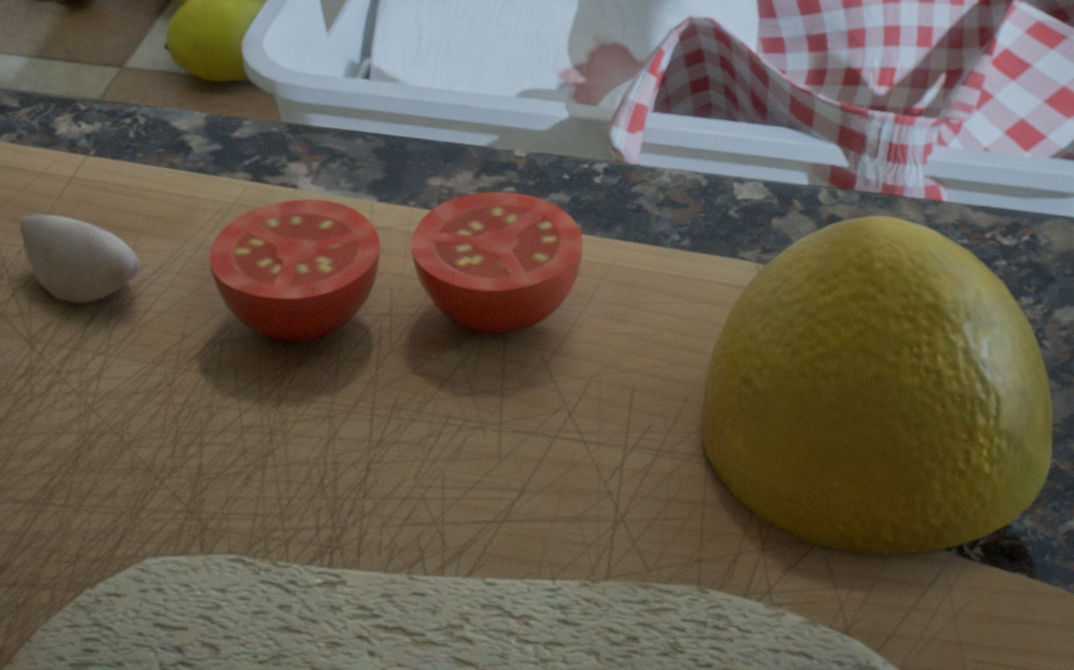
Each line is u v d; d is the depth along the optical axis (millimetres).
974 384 457
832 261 465
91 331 522
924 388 455
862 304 458
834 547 463
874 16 2080
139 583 441
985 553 484
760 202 575
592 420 494
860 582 456
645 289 525
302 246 515
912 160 1759
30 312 528
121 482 485
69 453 492
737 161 1823
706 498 475
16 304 530
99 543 472
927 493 457
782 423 462
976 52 2121
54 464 490
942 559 460
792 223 569
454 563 464
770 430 464
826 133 1778
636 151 1786
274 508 478
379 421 496
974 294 464
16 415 502
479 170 590
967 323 460
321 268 509
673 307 520
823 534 463
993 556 484
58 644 431
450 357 511
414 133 1883
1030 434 466
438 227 518
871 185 1785
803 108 1782
